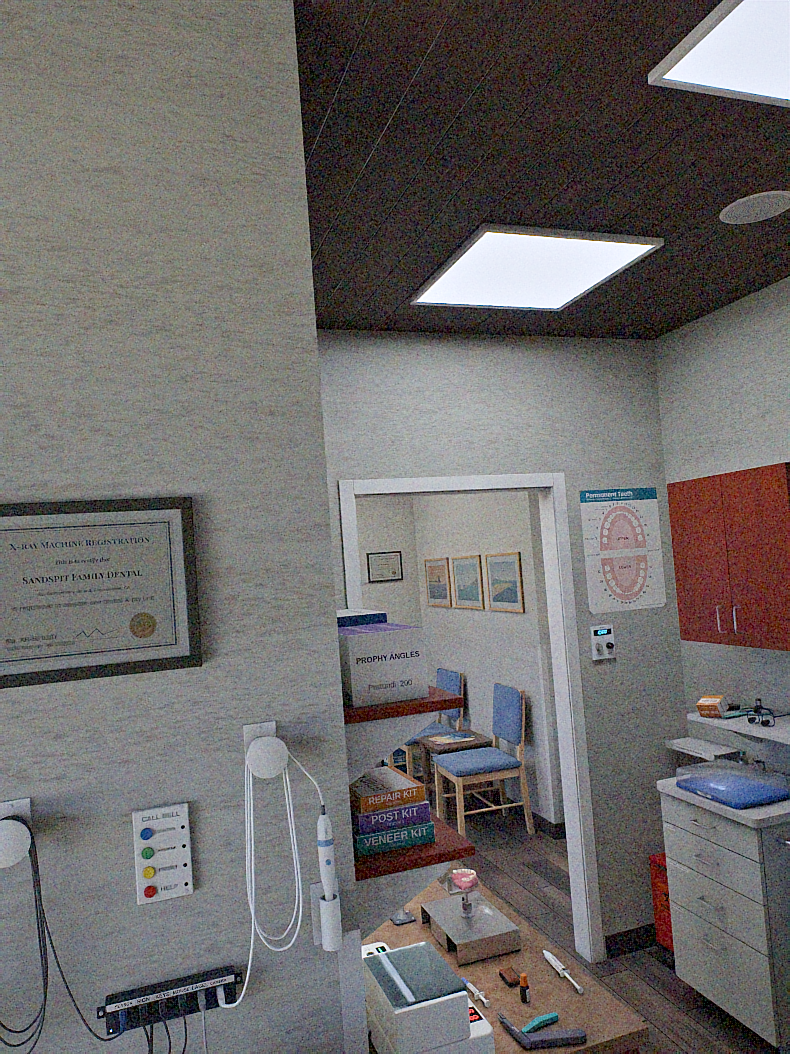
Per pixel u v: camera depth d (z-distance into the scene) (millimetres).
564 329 3358
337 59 1461
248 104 1256
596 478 3486
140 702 1144
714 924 2780
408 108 1636
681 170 1999
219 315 1219
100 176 1172
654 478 3591
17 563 1088
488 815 5315
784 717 2935
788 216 2338
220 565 1195
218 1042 1150
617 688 3452
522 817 5165
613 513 3503
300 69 1482
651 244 2421
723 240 2489
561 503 3404
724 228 2393
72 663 1104
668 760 3518
